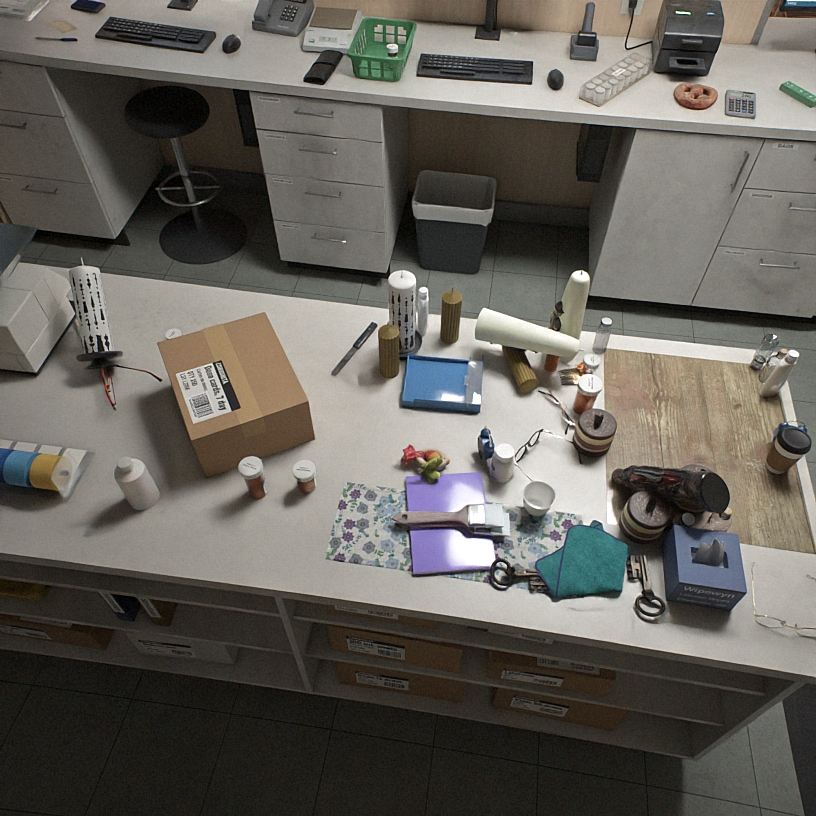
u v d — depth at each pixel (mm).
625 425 1631
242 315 1835
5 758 2032
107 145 3133
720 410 1663
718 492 1344
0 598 1927
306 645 1849
